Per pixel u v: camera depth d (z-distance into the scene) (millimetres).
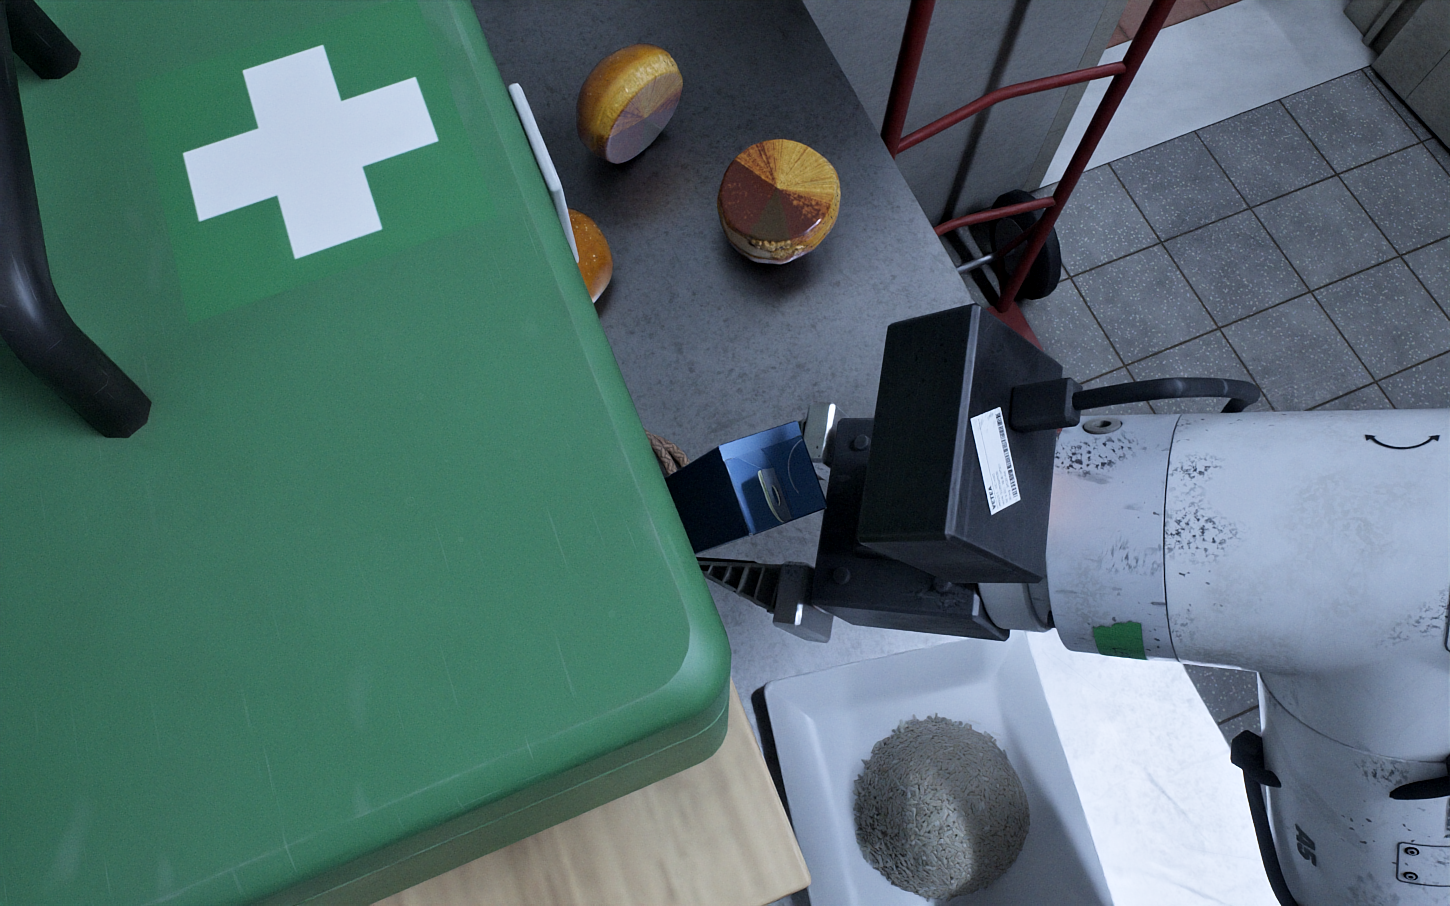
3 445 204
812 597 365
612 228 896
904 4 1349
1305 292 1872
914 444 268
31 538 197
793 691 724
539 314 213
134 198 226
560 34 982
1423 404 1781
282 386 208
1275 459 281
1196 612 289
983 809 634
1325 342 1832
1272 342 1834
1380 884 312
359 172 227
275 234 221
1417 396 1787
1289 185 1961
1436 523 254
